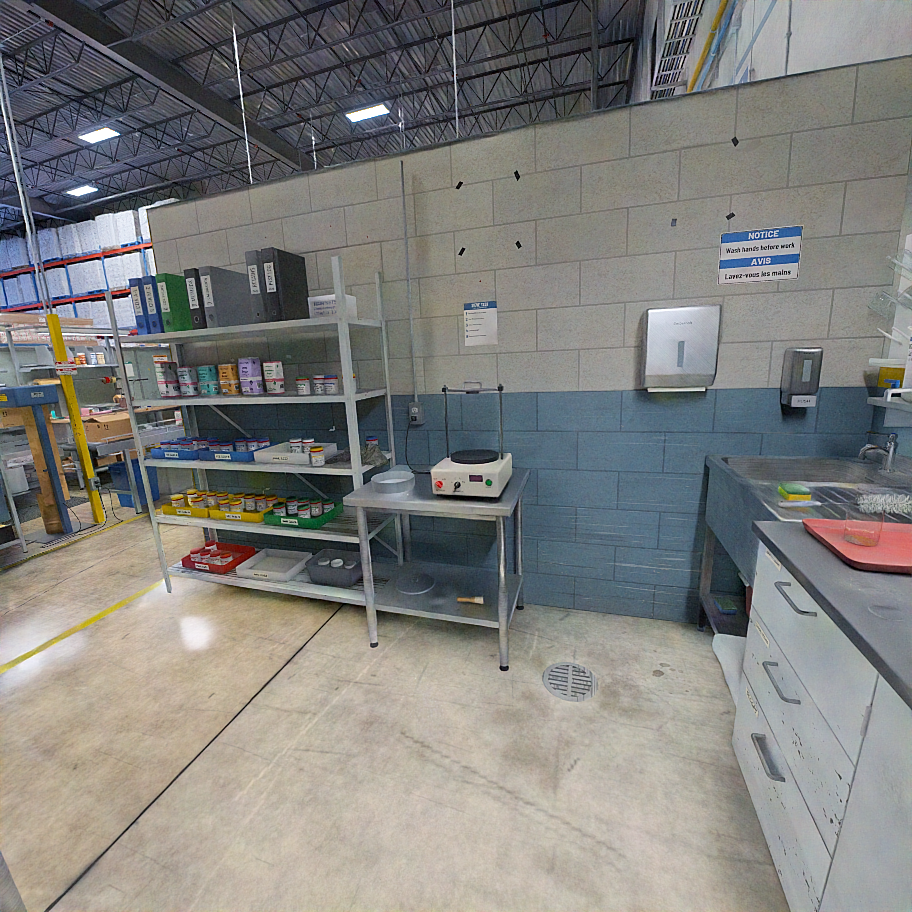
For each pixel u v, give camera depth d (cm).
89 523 400.7
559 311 201.5
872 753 69.4
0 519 326.9
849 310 167.8
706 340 174.5
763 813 109.5
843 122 155.3
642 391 198.3
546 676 185.2
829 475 177.8
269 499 255.4
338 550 257.1
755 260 173.7
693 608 213.4
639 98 1009.9
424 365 228.0
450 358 222.7
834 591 83.2
